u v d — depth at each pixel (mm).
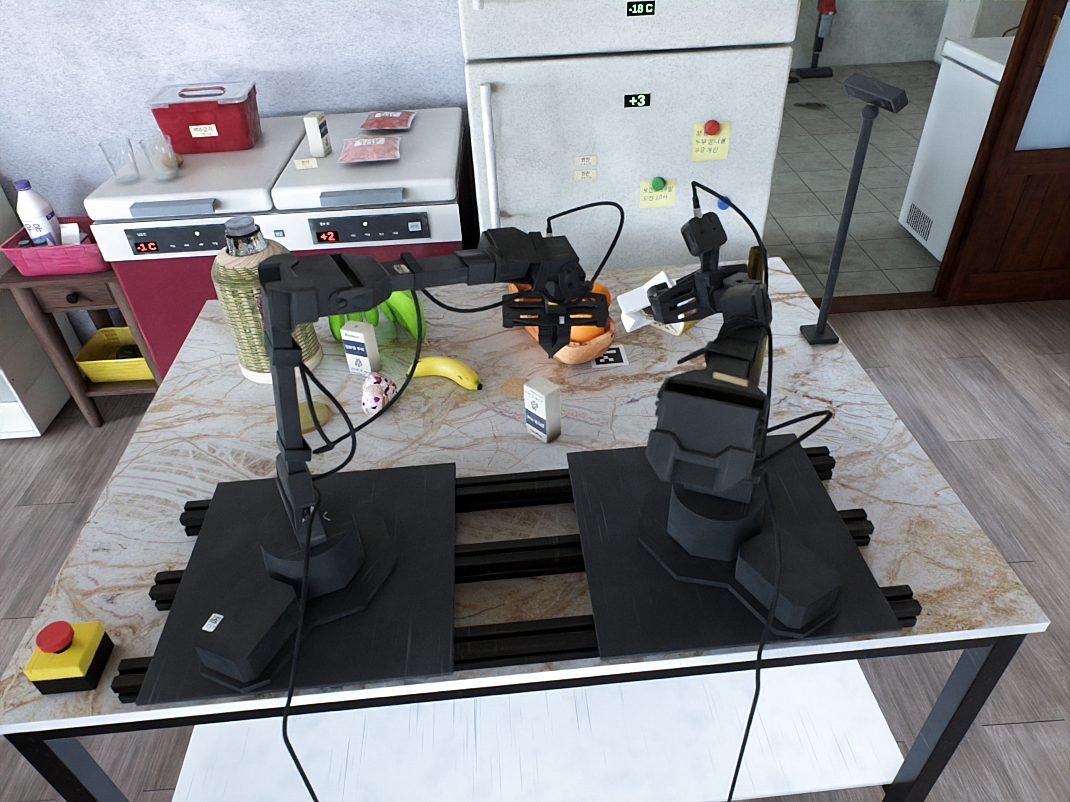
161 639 949
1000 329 2894
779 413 1331
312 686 889
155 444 1331
